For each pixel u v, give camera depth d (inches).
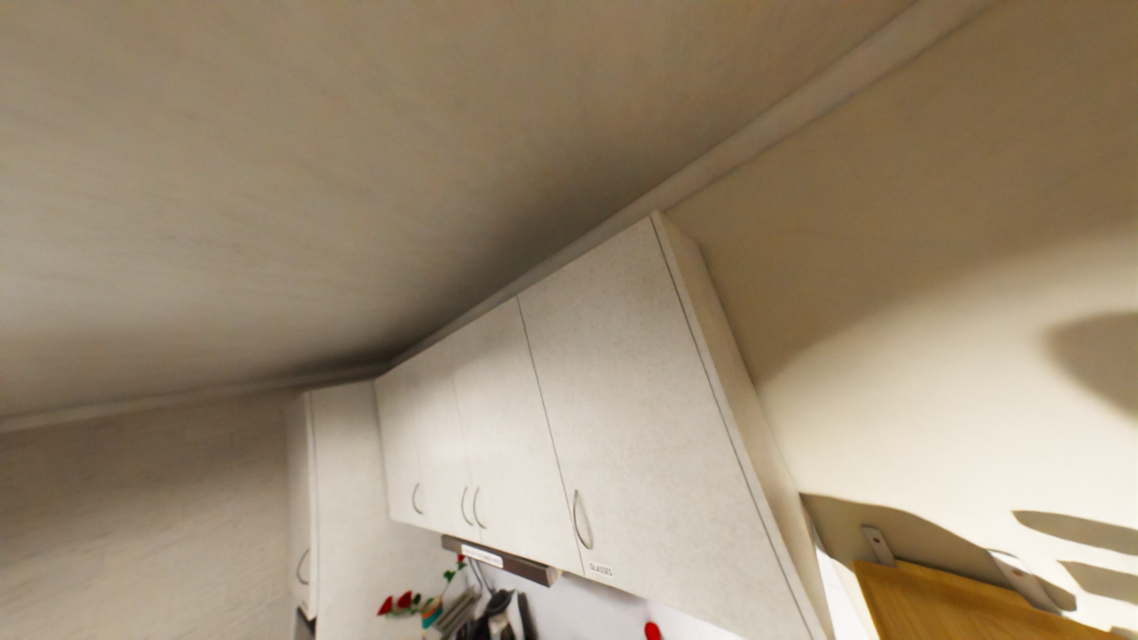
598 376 23.57
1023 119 19.20
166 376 47.93
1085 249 18.23
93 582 49.96
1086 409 18.39
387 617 51.75
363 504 53.11
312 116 15.55
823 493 24.51
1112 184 17.96
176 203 19.04
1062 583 19.34
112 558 50.99
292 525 58.45
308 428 50.95
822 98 23.16
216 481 57.83
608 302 22.71
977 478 20.28
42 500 49.44
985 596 19.59
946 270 20.44
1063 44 18.82
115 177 17.19
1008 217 19.31
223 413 60.47
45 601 48.22
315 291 32.70
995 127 19.64
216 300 30.09
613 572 23.29
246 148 16.52
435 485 43.24
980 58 20.07
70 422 51.83
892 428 22.04
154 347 37.32
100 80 13.58
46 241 20.55
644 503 21.30
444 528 41.62
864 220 22.49
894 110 21.77
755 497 16.81
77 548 49.87
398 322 50.41
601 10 14.33
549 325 26.99
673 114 21.55
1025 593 19.75
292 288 30.97
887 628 19.01
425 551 57.90
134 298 27.36
